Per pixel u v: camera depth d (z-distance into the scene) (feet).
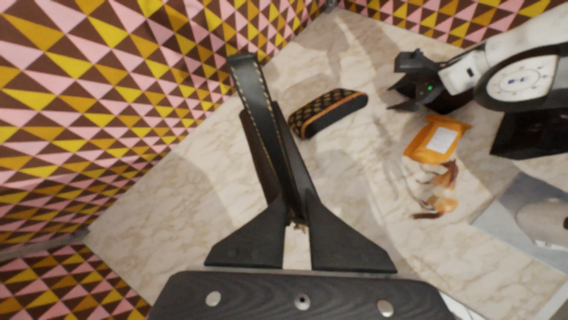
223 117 2.311
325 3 2.339
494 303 1.603
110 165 1.817
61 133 1.313
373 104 2.098
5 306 1.409
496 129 1.880
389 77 2.138
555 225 1.442
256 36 1.933
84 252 2.111
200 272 0.266
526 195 1.706
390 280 0.248
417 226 1.797
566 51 0.623
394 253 1.776
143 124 1.741
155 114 1.754
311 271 0.284
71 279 1.800
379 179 1.928
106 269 2.066
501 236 1.667
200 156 2.244
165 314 0.215
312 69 2.287
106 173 1.854
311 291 0.235
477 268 1.669
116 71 1.274
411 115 2.018
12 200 1.409
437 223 1.780
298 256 1.879
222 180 2.147
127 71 1.322
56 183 1.559
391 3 2.051
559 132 1.459
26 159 1.278
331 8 2.372
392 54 2.190
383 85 2.128
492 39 0.945
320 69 2.273
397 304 0.218
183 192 2.179
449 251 1.722
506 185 1.770
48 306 1.536
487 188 1.785
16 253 1.692
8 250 1.679
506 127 1.771
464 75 1.008
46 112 1.168
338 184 1.971
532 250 1.618
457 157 1.875
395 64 1.131
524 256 1.642
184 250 2.040
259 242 0.327
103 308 1.723
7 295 1.469
